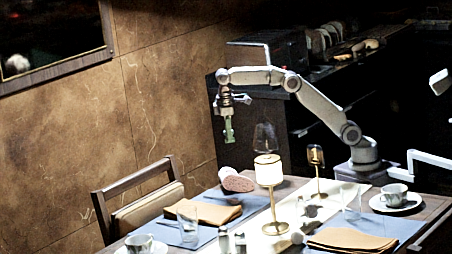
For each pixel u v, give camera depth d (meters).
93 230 3.496
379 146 4.428
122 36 3.545
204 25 3.942
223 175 3.204
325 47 4.303
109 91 3.511
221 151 4.042
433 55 4.660
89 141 3.445
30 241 3.244
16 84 3.115
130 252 2.702
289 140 3.786
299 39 3.893
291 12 4.471
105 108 3.501
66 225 3.381
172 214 3.011
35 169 3.240
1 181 3.119
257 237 2.779
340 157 4.133
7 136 3.127
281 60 3.805
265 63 3.755
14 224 3.179
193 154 3.948
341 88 4.094
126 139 3.607
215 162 4.076
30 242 3.244
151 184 3.745
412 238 2.623
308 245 2.660
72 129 3.371
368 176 3.131
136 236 2.767
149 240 2.754
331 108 3.135
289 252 2.637
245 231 2.837
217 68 4.037
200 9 3.912
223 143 4.019
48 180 3.294
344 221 2.806
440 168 4.833
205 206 3.031
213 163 4.065
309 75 3.962
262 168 2.729
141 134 3.675
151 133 3.722
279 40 3.793
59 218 3.350
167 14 3.745
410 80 4.649
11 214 3.165
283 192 3.133
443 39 4.595
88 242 3.479
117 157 3.574
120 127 3.575
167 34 3.754
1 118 3.100
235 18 4.114
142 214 3.097
